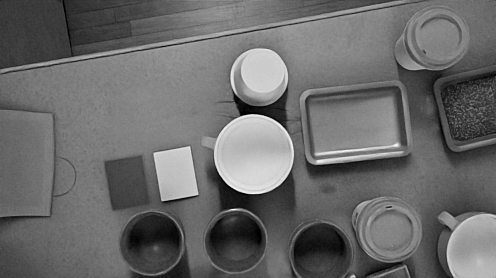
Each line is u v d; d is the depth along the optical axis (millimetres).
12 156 789
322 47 816
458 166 812
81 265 796
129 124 806
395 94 808
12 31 1184
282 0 1729
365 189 808
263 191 725
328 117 809
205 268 799
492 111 810
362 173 809
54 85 807
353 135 809
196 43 813
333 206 806
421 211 808
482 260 791
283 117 811
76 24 1715
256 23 1725
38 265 795
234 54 814
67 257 797
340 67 816
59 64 809
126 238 729
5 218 797
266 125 768
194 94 810
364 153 795
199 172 805
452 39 714
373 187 809
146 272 716
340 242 769
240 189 725
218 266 717
